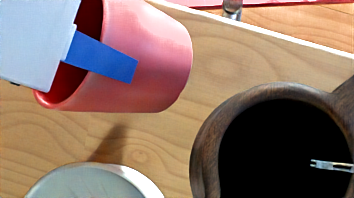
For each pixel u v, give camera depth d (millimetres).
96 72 545
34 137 707
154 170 697
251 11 1650
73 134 705
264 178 682
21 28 427
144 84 607
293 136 685
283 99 545
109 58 553
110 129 704
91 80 574
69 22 454
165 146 700
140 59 593
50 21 442
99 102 598
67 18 452
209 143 520
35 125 708
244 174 683
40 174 702
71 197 649
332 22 1639
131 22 587
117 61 563
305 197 678
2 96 713
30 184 701
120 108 620
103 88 585
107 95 594
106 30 568
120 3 586
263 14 1648
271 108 656
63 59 461
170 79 622
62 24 450
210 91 704
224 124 523
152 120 703
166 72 616
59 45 453
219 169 681
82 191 651
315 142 674
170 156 698
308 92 527
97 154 702
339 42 1632
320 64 702
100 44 540
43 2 434
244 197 680
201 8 1531
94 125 705
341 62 702
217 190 515
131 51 586
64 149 704
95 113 707
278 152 684
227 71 706
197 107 703
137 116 704
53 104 603
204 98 703
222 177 682
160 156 699
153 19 611
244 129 684
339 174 638
